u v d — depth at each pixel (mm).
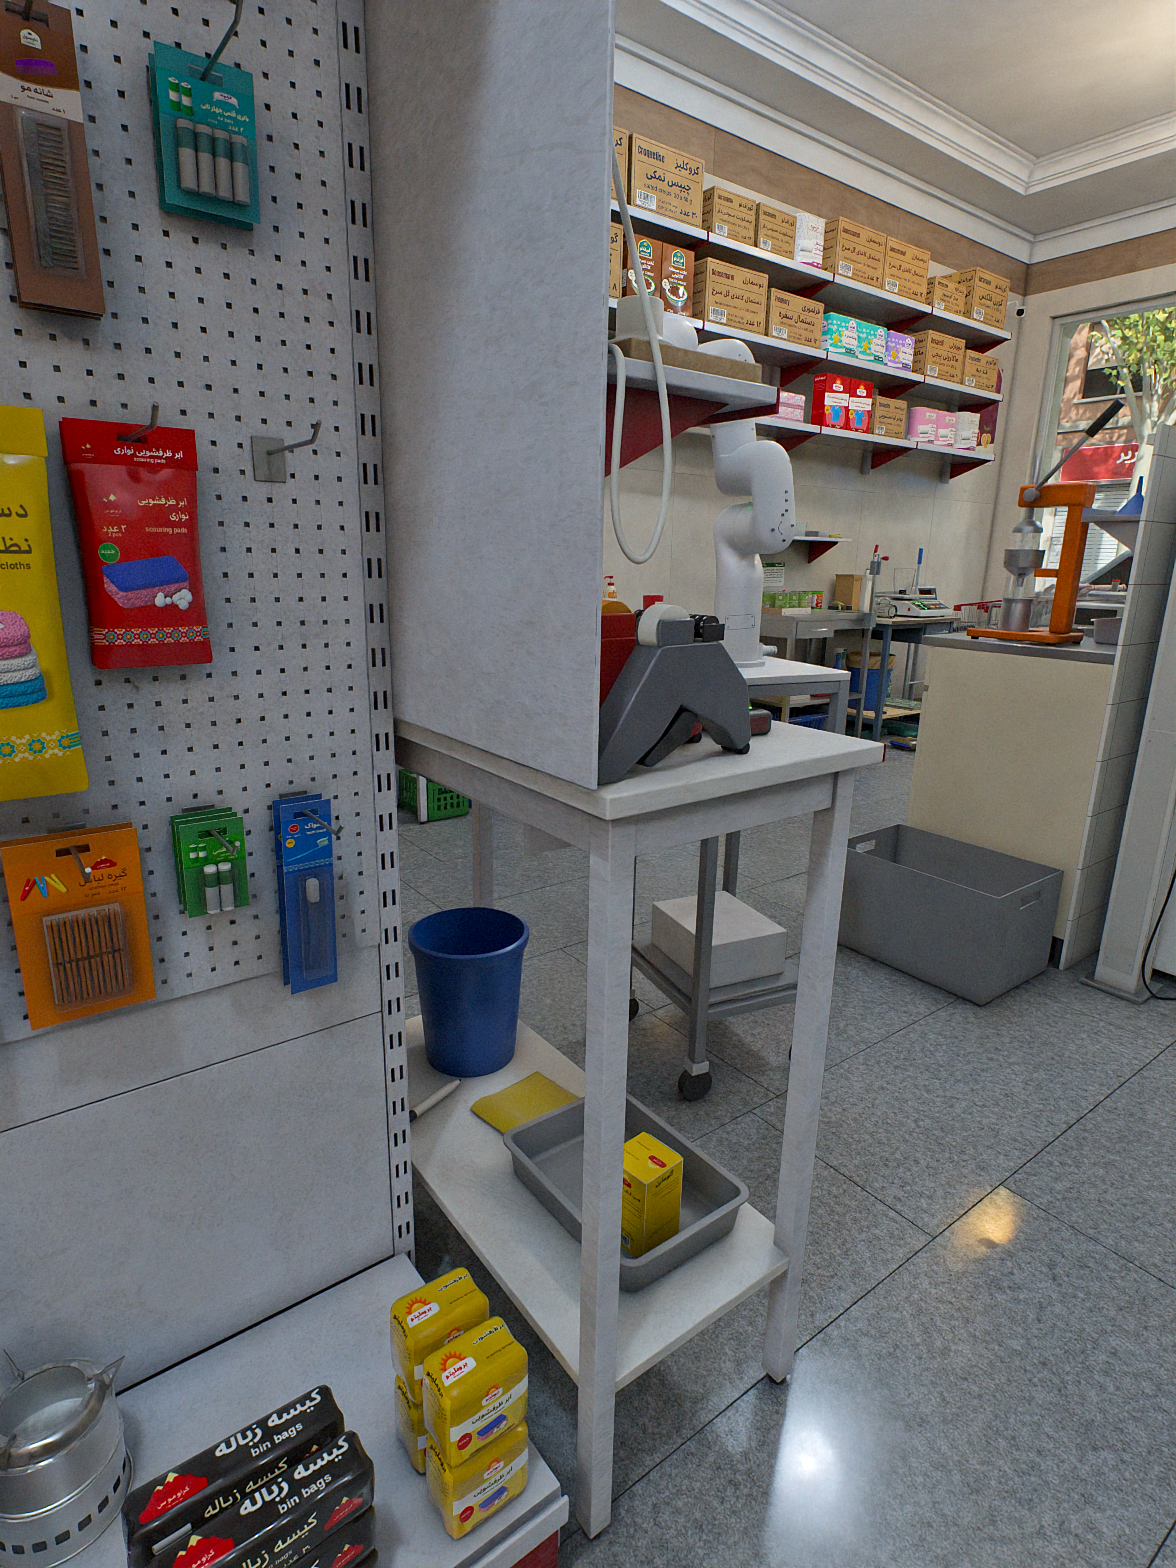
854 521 5367
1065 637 2289
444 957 1372
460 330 765
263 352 831
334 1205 1107
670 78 3874
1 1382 902
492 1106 1354
